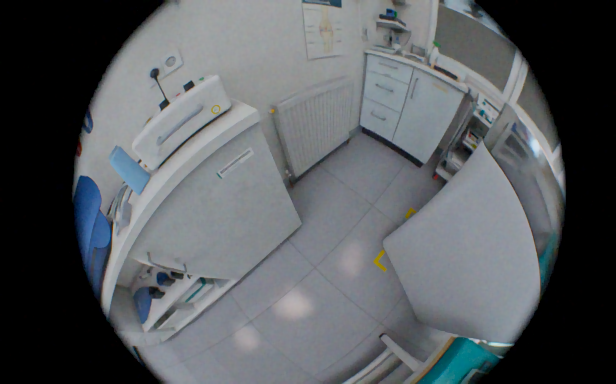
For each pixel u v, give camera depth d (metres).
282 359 0.535
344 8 0.398
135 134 0.223
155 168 0.206
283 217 0.697
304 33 0.456
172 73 0.224
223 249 0.484
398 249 0.712
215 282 0.710
